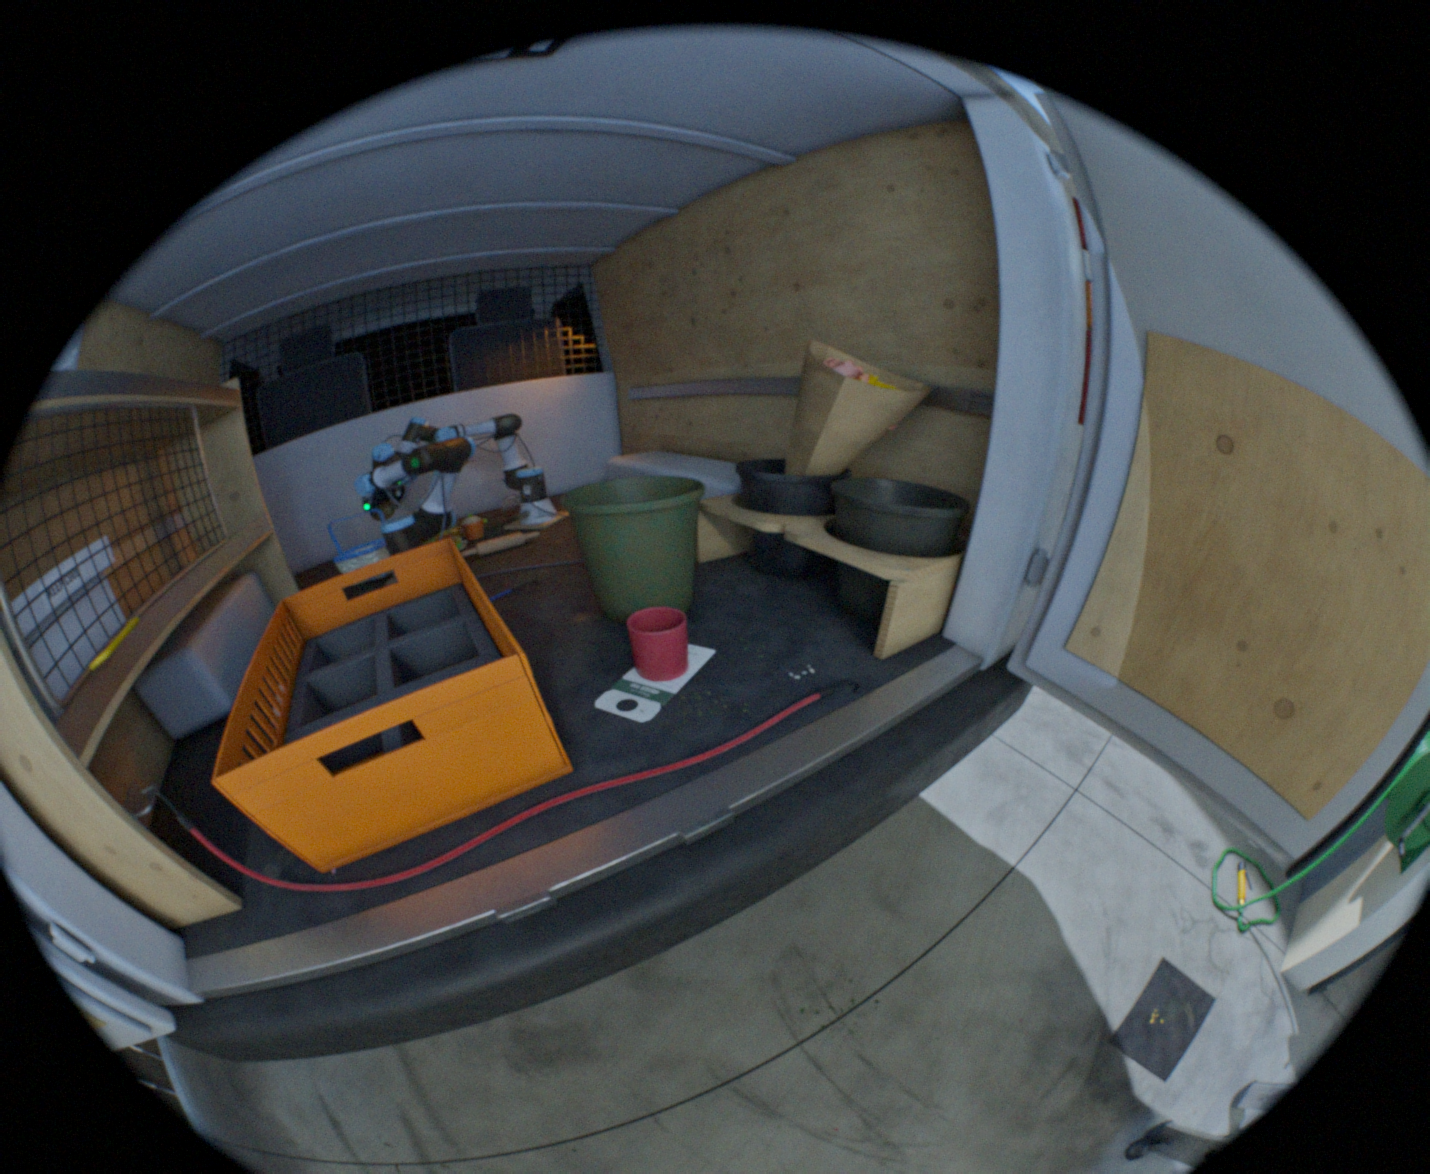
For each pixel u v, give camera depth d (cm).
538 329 133.9
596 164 38.1
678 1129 42.0
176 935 19.3
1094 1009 50.0
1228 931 49.7
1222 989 35.8
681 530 70.1
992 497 56.3
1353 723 14.1
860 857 95.4
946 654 71.4
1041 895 79.4
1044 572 55.5
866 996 66.2
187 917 21.8
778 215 56.2
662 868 44.3
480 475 155.7
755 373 101.1
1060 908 75.1
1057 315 31.3
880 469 88.3
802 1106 46.1
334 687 56.9
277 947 25.8
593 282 131.8
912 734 60.2
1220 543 27.7
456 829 44.0
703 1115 45.1
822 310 72.3
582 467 178.5
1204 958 47.3
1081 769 110.5
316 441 106.5
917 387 66.8
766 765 52.8
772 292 77.2
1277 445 15.5
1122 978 54.0
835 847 58.1
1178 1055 26.8
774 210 55.4
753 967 74.0
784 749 54.9
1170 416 25.9
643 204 64.8
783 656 71.5
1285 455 15.2
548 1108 43.5
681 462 126.2
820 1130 40.6
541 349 141.1
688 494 65.8
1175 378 22.4
